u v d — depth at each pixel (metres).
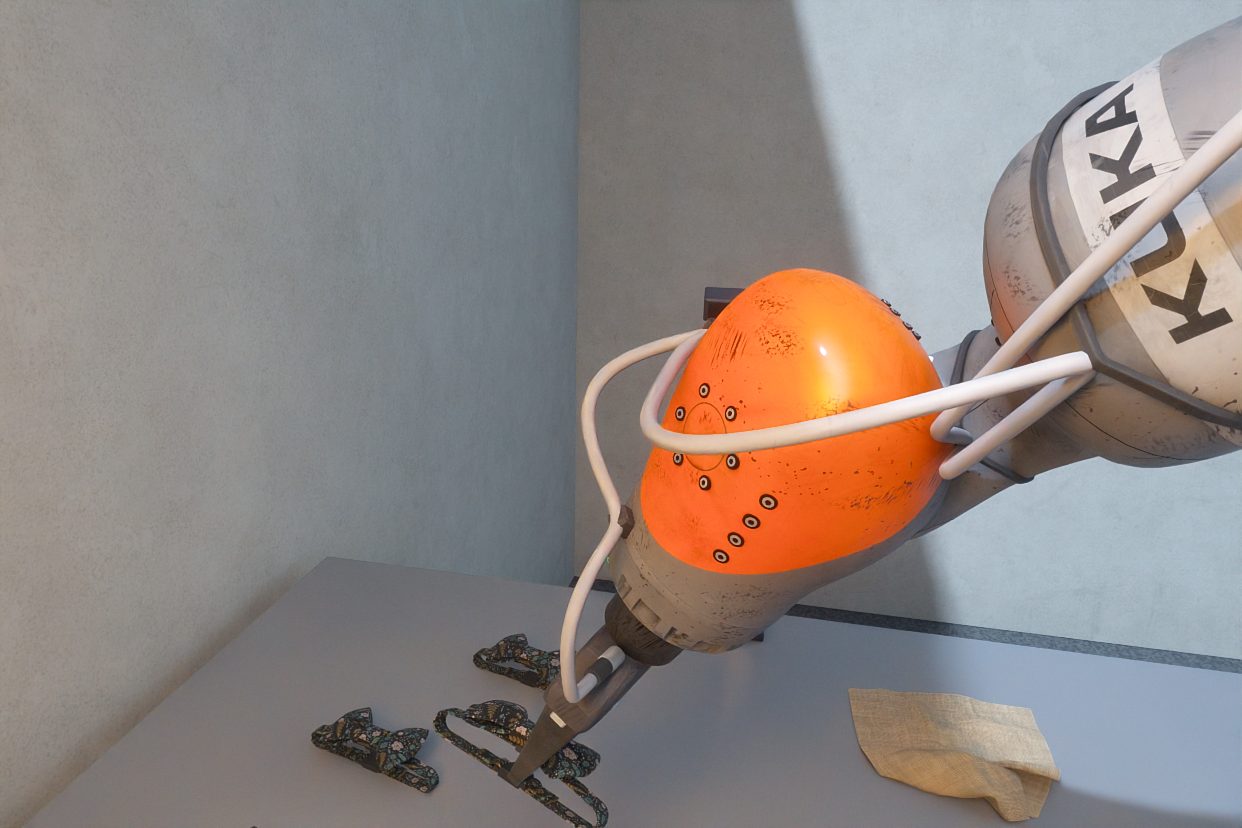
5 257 0.765
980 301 2.403
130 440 0.926
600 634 0.527
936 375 0.417
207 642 1.080
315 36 1.190
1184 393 0.292
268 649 1.037
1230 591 2.496
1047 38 2.194
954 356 0.483
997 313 0.343
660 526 0.458
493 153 1.863
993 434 0.348
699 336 0.468
